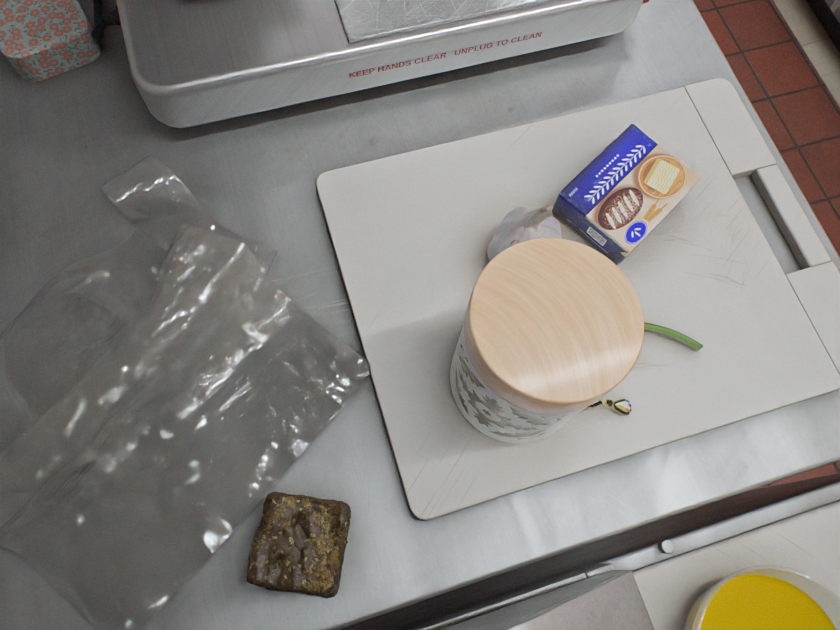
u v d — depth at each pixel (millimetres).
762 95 1767
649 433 503
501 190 573
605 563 477
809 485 571
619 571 441
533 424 429
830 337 538
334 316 538
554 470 490
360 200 563
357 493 489
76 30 587
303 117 604
